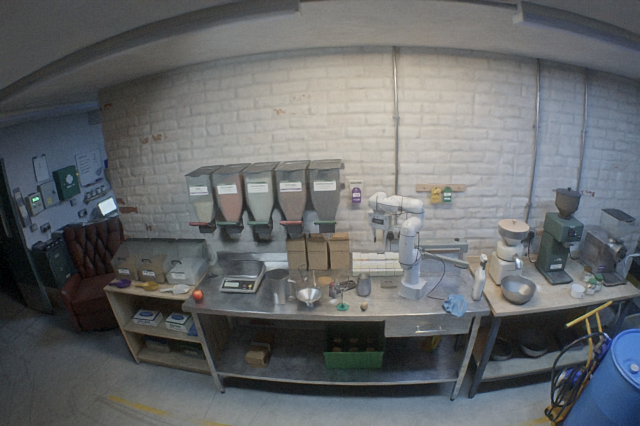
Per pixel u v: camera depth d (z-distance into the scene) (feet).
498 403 5.990
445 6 2.858
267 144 6.710
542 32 3.218
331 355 6.609
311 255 6.987
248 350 7.052
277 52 5.978
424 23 3.718
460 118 6.019
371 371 6.605
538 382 6.237
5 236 8.614
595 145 5.673
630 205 5.995
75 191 11.572
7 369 6.570
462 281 6.141
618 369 3.084
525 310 5.171
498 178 6.368
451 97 5.886
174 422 6.101
